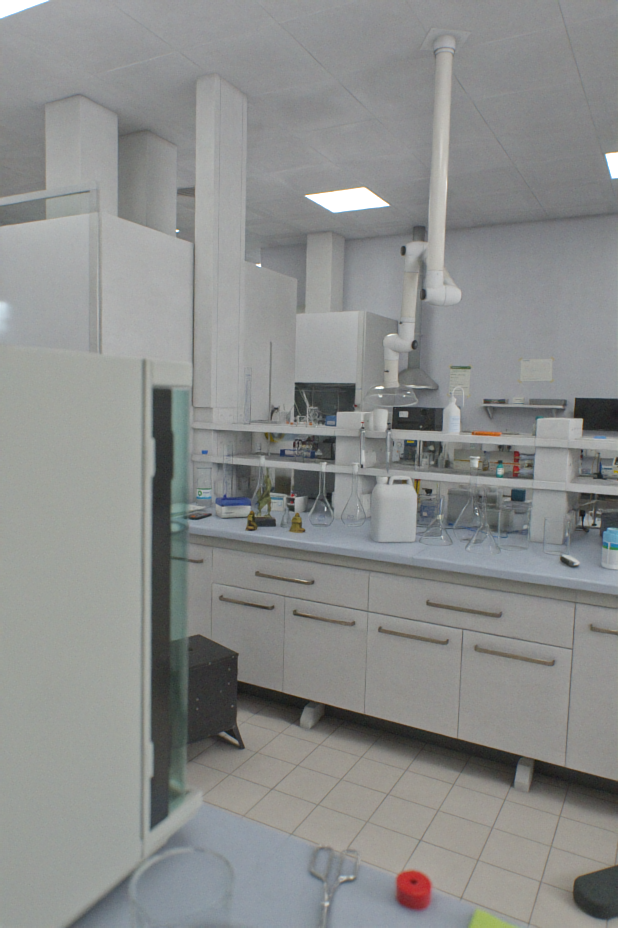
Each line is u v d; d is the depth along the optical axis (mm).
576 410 6351
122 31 3319
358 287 7423
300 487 4271
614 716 2446
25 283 3520
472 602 2669
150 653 837
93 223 3262
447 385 7022
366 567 2888
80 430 714
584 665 2484
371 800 2571
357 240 7391
